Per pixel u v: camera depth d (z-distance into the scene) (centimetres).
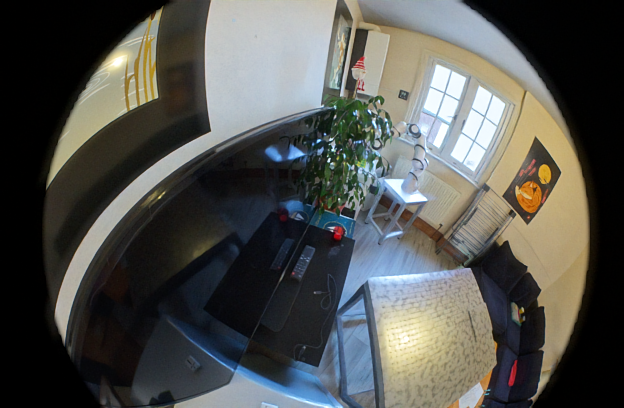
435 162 152.4
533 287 71.5
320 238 83.3
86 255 7.6
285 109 56.6
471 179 130.2
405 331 56.0
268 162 25.8
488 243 131.4
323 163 65.8
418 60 84.7
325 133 51.8
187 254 15.0
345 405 81.1
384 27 70.3
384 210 233.4
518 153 62.0
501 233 111.5
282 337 51.8
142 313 8.9
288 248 58.4
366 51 87.3
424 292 68.5
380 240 184.5
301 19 25.5
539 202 57.1
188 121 22.6
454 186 149.9
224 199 18.8
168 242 11.9
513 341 63.7
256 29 18.4
